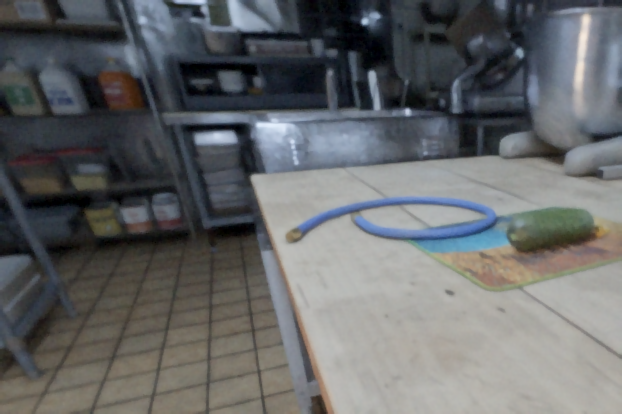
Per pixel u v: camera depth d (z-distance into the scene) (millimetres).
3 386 1812
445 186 964
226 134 2972
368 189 945
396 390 330
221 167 3052
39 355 2016
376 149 1246
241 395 1743
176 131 2794
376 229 647
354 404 316
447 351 376
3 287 1804
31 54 2856
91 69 2997
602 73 982
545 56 1020
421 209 792
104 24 2537
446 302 459
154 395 1752
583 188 936
